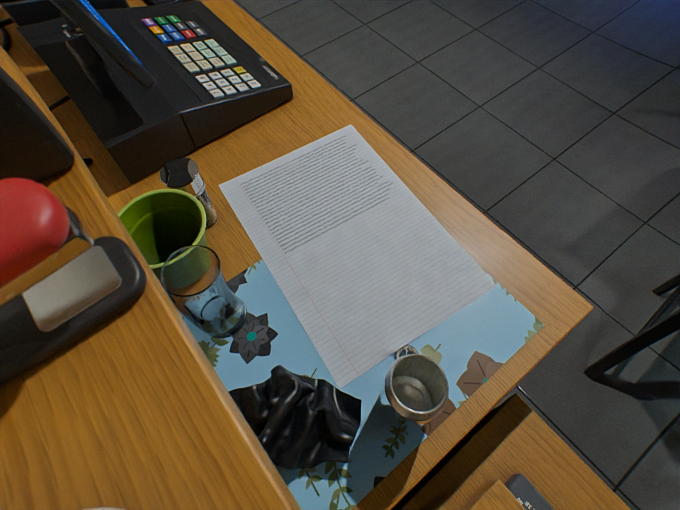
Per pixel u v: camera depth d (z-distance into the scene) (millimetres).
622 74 2239
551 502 605
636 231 1747
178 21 822
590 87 2196
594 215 1789
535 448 639
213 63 750
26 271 137
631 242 1719
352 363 537
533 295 583
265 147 732
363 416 505
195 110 671
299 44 2419
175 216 577
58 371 166
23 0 774
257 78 751
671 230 1746
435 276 598
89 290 173
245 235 640
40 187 142
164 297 187
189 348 170
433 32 2458
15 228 131
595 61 2299
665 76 2217
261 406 481
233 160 718
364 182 688
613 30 2426
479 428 659
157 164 695
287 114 773
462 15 2540
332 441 485
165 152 689
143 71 583
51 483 147
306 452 469
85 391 162
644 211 1796
